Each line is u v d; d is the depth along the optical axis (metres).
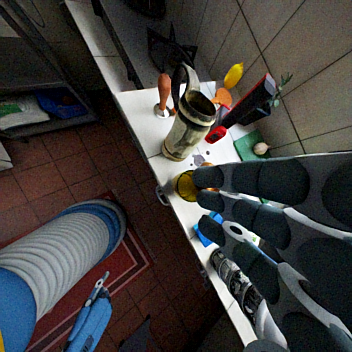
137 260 0.861
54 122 0.710
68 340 0.255
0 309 0.214
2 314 0.214
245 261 0.056
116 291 0.783
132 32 0.309
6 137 0.616
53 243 0.379
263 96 0.147
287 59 0.263
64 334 0.657
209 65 0.455
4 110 0.558
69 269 0.377
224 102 0.338
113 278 0.788
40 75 0.479
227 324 0.921
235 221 0.072
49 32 0.501
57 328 0.650
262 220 0.051
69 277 0.376
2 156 0.619
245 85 0.372
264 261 0.051
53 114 0.713
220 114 0.266
